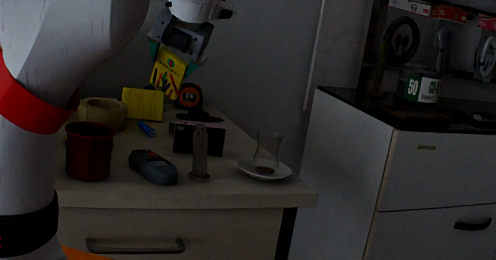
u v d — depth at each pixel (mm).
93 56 438
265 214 1018
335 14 1639
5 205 441
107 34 424
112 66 1428
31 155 448
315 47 1649
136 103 1295
